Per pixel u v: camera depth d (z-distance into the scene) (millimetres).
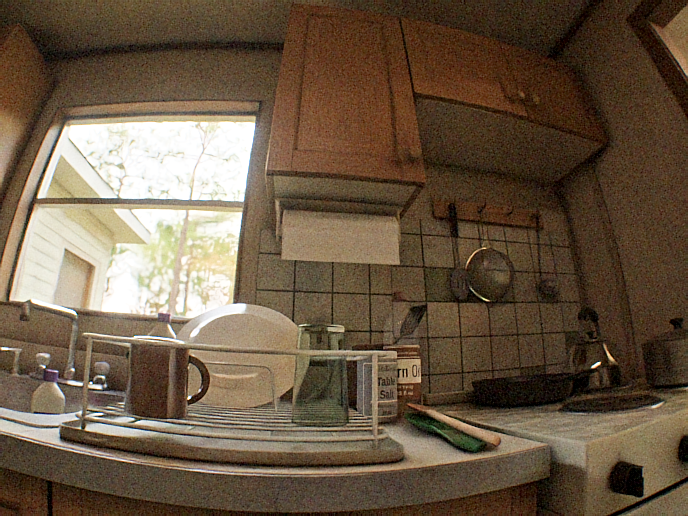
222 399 521
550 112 935
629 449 287
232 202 1100
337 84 827
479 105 883
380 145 780
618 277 940
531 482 317
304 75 832
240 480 270
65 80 1115
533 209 1198
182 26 1143
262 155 1103
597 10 911
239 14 1121
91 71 1144
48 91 1061
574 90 1026
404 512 294
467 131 995
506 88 932
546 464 306
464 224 1121
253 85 1201
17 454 235
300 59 841
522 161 1123
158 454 285
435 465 299
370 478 285
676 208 719
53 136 1062
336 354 355
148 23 1100
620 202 939
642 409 370
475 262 1023
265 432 454
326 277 997
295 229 788
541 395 608
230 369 556
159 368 354
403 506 296
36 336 811
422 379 939
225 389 533
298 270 992
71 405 650
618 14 822
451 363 964
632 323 870
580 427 357
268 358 588
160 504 265
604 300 1003
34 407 550
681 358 466
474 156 1120
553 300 1082
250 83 1202
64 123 1114
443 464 300
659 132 756
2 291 855
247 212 1032
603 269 1016
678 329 518
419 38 948
